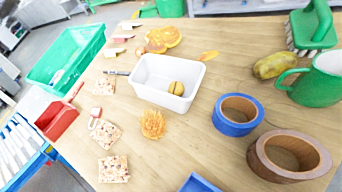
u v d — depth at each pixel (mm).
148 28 453
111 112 477
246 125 107
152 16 1170
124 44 545
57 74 1055
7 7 123
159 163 280
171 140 274
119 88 488
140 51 426
